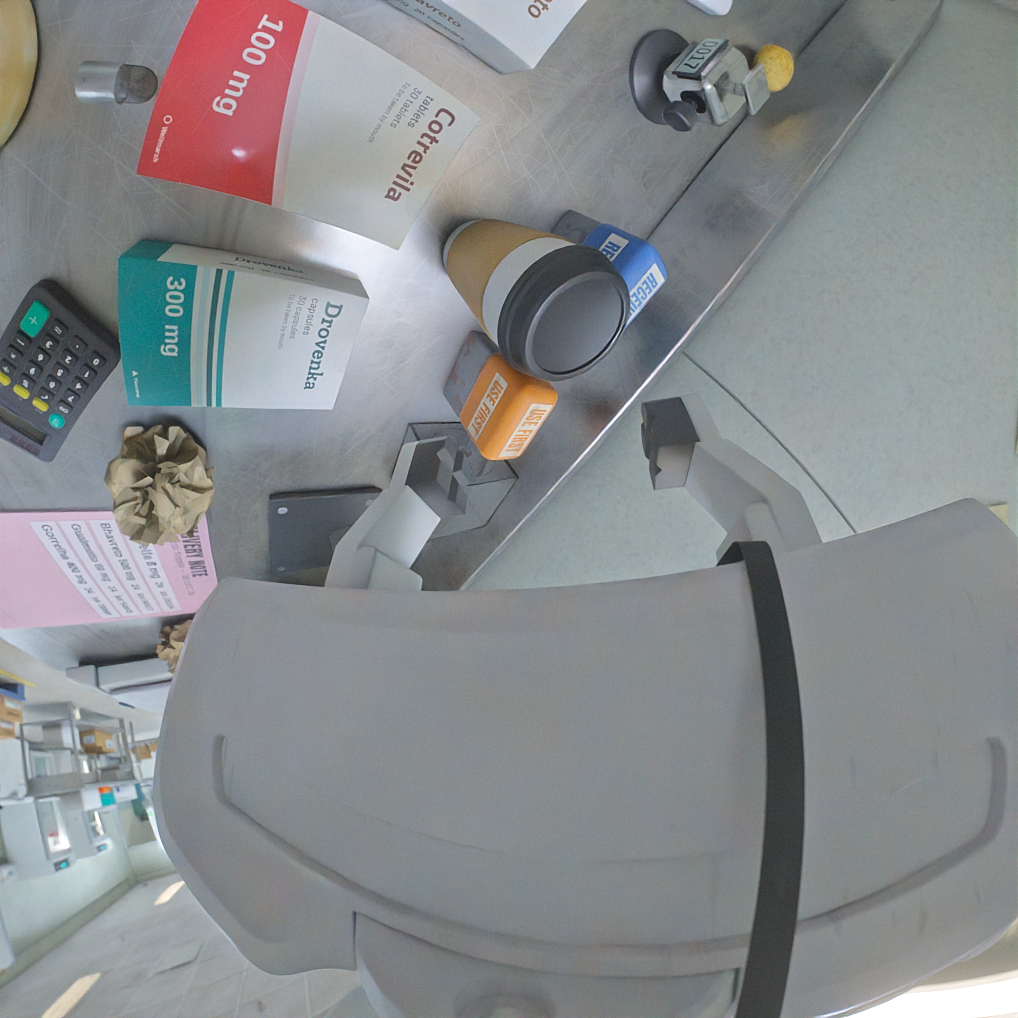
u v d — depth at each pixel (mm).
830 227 145
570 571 326
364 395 214
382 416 239
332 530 295
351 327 144
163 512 112
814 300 168
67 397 63
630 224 213
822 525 176
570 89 108
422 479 77
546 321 118
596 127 134
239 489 197
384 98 68
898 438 136
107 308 66
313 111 60
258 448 187
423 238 152
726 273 194
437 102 79
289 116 56
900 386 132
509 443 217
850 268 143
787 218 160
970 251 69
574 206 180
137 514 100
